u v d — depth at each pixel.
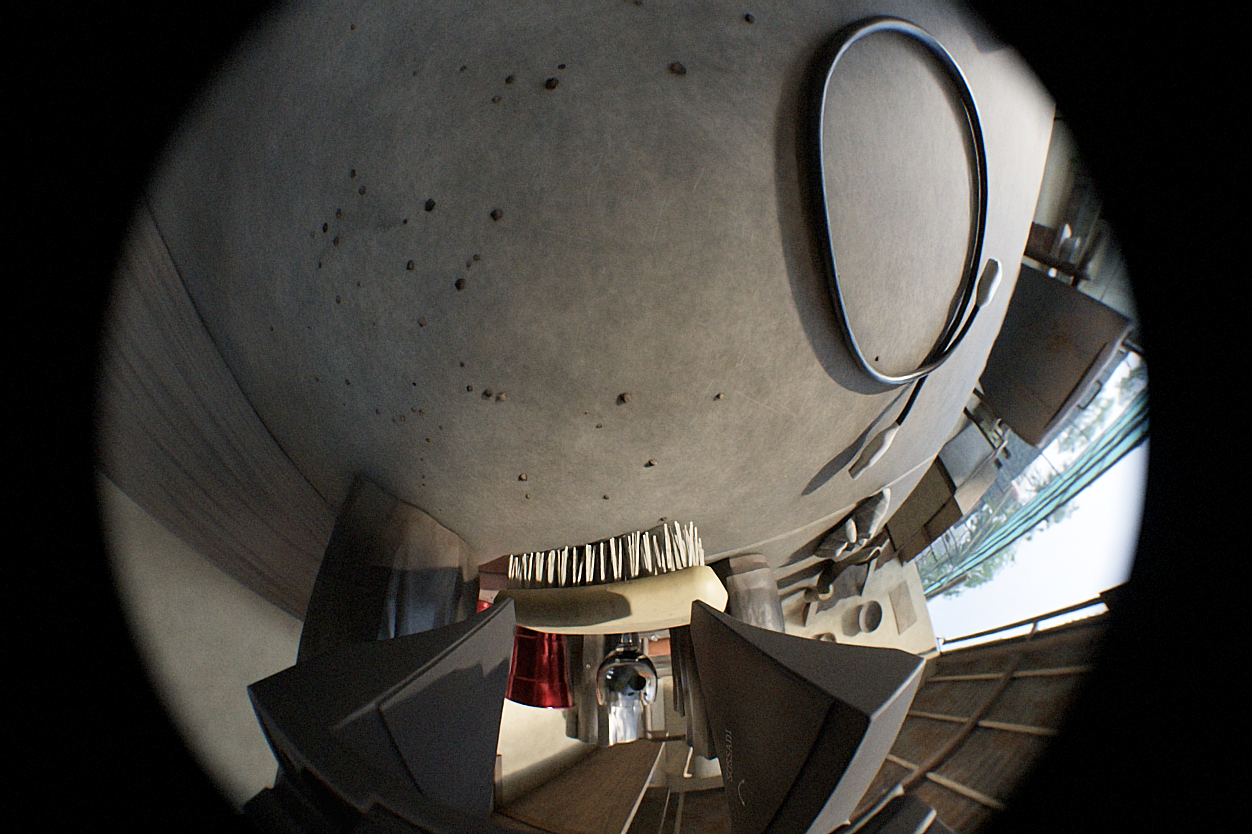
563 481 0.104
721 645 0.054
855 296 0.052
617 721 0.223
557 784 0.224
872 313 0.055
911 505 0.782
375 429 0.084
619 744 0.535
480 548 0.156
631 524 0.127
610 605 0.105
